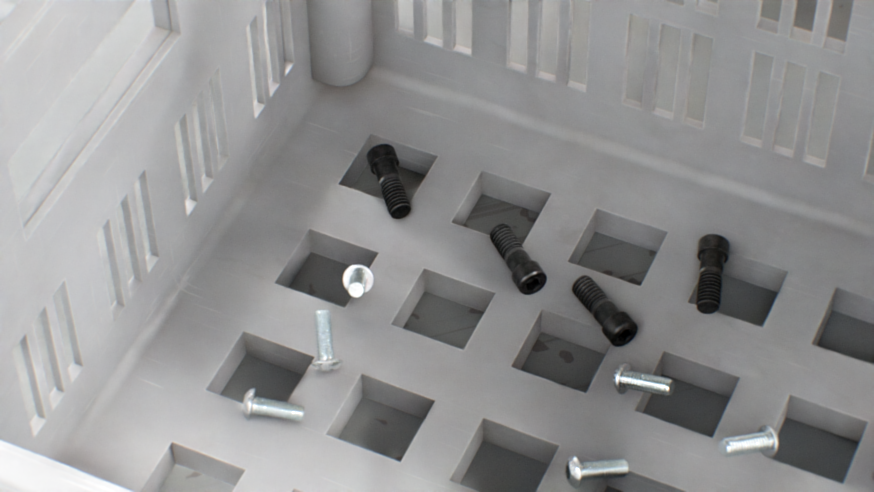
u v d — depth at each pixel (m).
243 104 0.745
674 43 0.832
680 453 0.698
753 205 0.764
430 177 0.773
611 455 0.697
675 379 0.731
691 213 0.762
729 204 0.764
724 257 0.741
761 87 0.817
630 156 0.778
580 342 0.739
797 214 0.761
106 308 0.694
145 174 0.690
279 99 0.774
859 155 0.733
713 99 0.743
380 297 0.738
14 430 0.660
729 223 0.759
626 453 0.698
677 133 0.762
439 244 0.753
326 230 0.757
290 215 0.762
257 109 0.762
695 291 0.745
